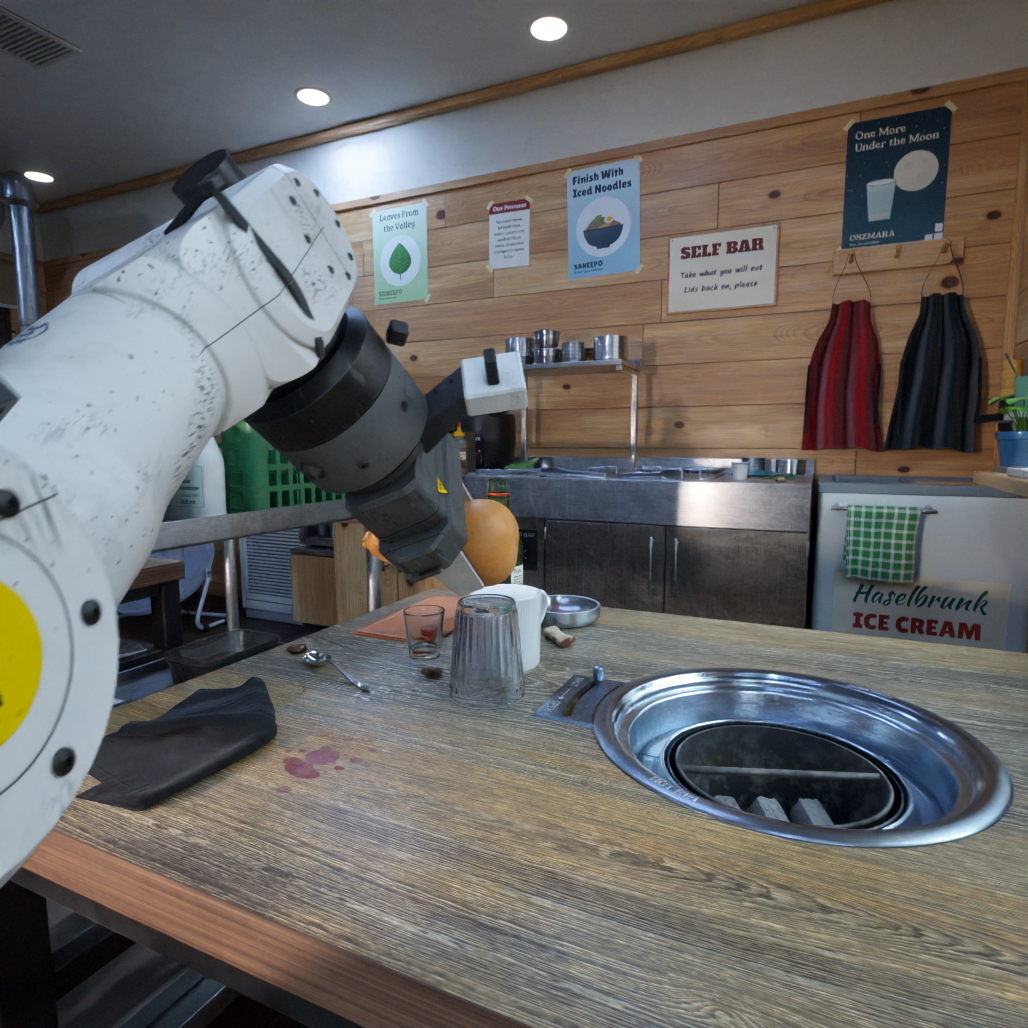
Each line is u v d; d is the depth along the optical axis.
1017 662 0.777
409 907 0.371
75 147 3.601
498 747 0.564
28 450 0.160
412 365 3.376
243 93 3.046
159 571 1.400
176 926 0.397
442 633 0.860
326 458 0.358
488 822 0.453
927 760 0.589
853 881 0.392
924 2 2.315
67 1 2.407
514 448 2.954
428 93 3.050
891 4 2.356
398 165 3.287
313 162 3.506
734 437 2.742
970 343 2.336
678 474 2.178
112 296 0.221
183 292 0.228
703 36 2.586
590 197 2.889
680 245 2.737
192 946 0.392
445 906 0.372
